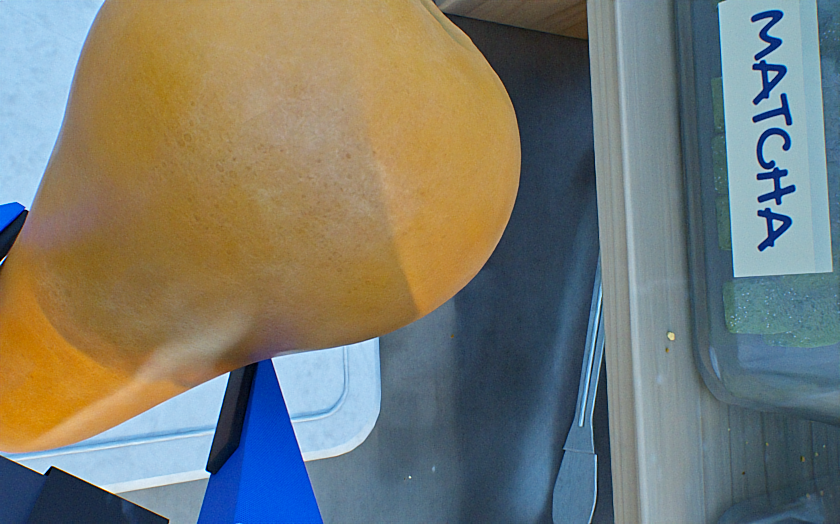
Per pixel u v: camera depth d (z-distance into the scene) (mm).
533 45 376
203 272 97
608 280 252
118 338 113
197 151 88
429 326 336
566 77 387
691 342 257
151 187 92
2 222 127
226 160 88
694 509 254
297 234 92
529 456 363
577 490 354
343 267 96
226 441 126
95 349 116
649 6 253
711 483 259
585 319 386
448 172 96
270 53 86
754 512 271
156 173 91
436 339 338
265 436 129
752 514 270
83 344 115
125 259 101
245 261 94
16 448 136
